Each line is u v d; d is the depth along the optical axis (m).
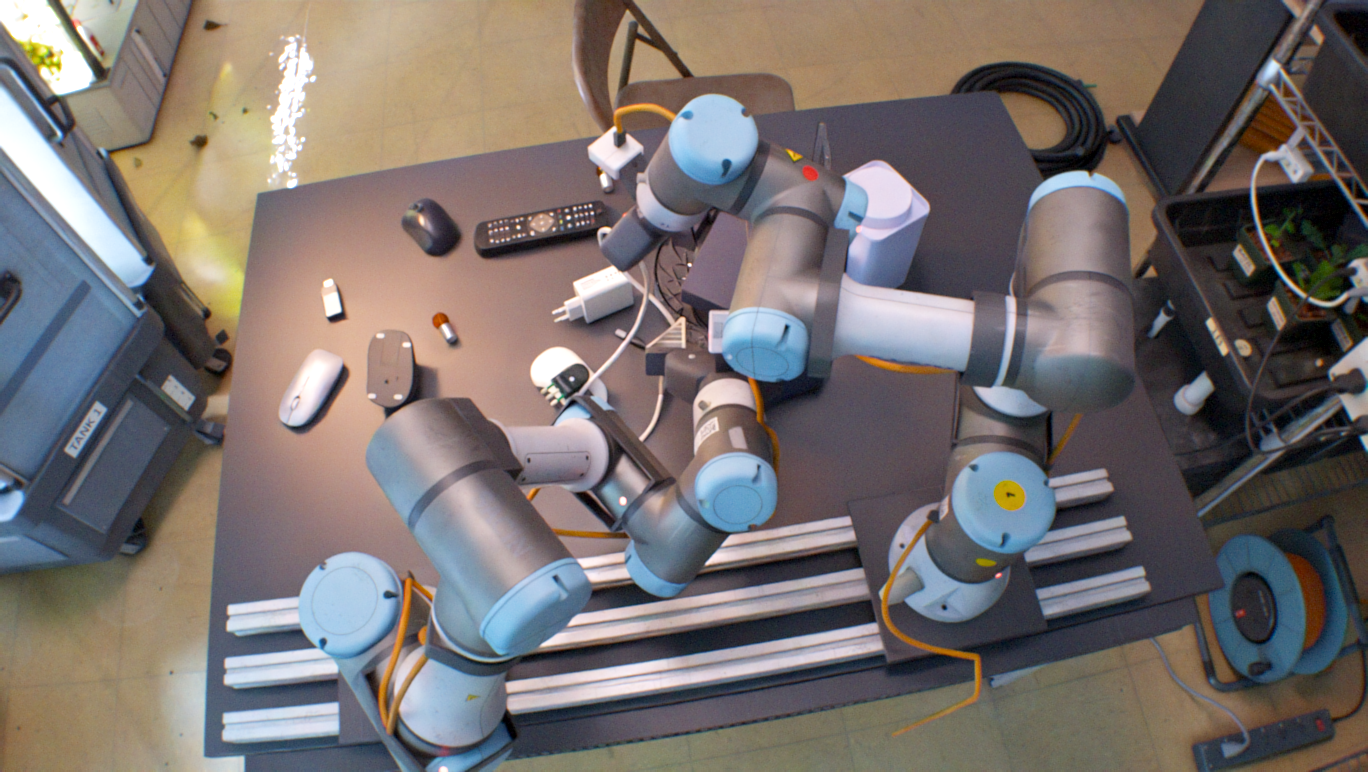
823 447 0.984
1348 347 1.170
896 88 2.362
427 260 1.143
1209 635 1.574
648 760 1.527
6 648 1.652
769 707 0.847
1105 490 0.908
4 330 1.213
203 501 1.817
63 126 1.214
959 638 0.833
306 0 2.714
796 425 0.999
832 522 0.907
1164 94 1.955
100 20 2.314
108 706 1.591
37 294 1.259
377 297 1.117
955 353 0.542
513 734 0.674
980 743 1.509
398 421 0.533
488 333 1.080
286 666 0.855
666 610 0.868
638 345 1.054
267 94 2.479
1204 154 1.863
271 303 1.121
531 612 0.473
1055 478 0.919
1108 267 0.528
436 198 1.198
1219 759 1.419
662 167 0.623
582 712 0.849
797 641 0.846
